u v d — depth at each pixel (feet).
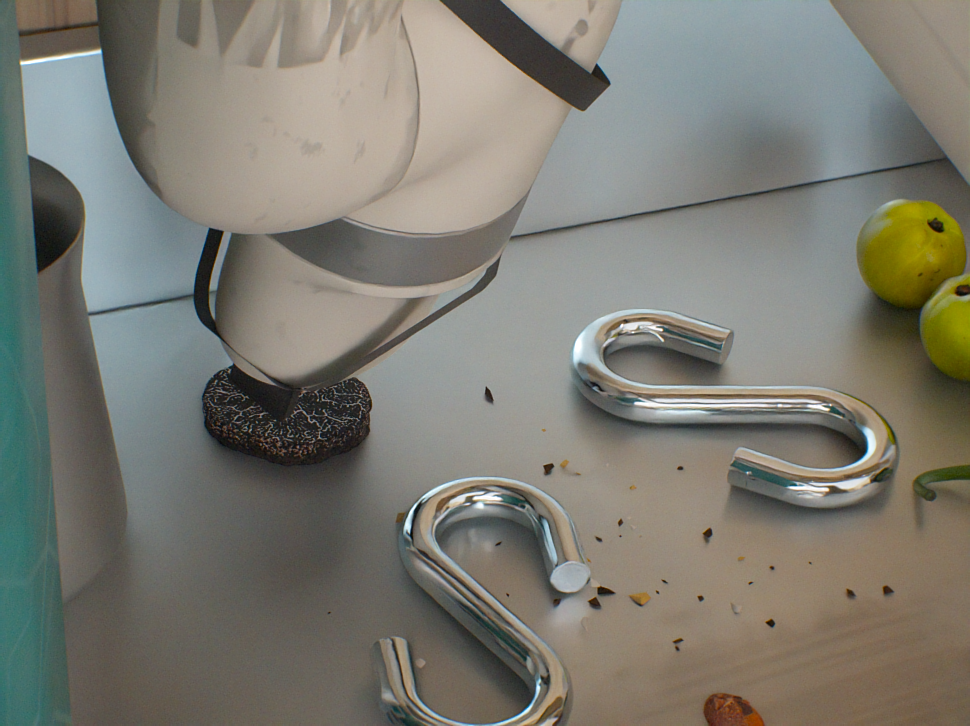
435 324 2.426
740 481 2.222
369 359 2.066
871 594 2.135
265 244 1.965
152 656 2.031
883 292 2.451
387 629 2.070
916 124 2.671
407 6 1.711
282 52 1.612
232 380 2.197
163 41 1.669
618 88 2.490
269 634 2.059
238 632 2.059
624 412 2.296
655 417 2.292
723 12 2.484
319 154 1.688
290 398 2.158
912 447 2.304
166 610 2.076
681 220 2.597
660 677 2.040
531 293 2.476
